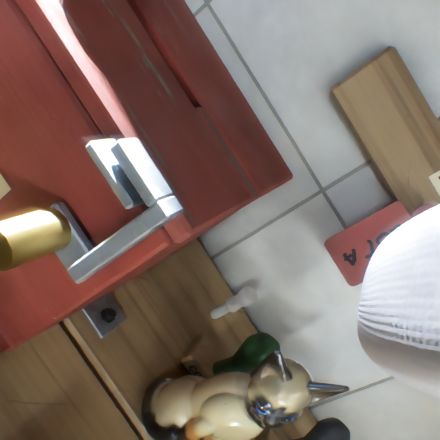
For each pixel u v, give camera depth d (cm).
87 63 19.3
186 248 46.4
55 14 19.1
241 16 41.3
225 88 31.2
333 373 49.3
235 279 49.8
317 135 42.2
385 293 5.2
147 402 32.2
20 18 19.6
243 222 47.4
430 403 46.6
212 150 25.0
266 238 47.1
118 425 30.6
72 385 29.3
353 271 39.7
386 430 49.2
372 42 38.4
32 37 19.7
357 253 39.1
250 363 35.6
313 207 44.4
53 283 23.6
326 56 39.9
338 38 39.2
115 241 19.4
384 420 49.0
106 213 21.1
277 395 27.8
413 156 37.8
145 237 20.0
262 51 41.6
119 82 20.6
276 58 41.4
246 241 47.9
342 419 50.7
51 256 23.0
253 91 43.0
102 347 32.5
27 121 21.0
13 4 19.6
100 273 22.3
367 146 38.8
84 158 20.6
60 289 23.5
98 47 20.6
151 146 20.3
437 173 37.5
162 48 26.8
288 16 40.0
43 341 29.1
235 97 31.9
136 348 35.0
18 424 25.6
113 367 32.5
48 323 24.7
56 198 21.8
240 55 42.3
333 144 42.0
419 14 36.7
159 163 20.1
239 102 32.1
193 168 22.4
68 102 20.0
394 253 5.3
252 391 28.5
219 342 43.5
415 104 36.6
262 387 28.2
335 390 28.0
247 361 35.7
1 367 26.3
